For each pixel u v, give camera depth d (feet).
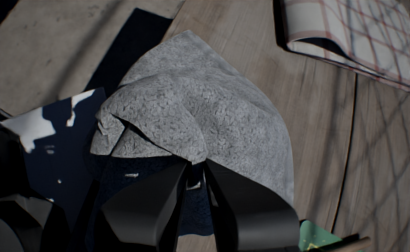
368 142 0.798
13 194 1.011
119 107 0.401
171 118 0.413
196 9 0.835
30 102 3.059
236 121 0.522
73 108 1.245
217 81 0.706
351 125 0.819
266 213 0.233
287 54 0.839
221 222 0.360
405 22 1.011
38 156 1.150
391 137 0.825
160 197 0.278
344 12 0.916
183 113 0.434
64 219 1.072
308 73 0.831
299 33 0.770
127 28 3.571
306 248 0.654
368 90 0.864
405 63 0.906
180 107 0.433
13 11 3.398
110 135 0.466
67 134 1.204
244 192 0.290
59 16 3.479
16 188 1.031
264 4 0.892
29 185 1.104
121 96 0.409
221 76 0.736
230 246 0.328
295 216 0.227
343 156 0.765
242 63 0.798
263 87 0.786
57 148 1.178
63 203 1.112
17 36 3.287
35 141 1.167
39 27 3.380
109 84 3.294
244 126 0.530
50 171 1.142
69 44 3.371
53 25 3.422
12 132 1.129
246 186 0.309
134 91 0.410
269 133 0.572
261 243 0.221
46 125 1.198
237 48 0.812
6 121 1.166
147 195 0.281
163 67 0.700
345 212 0.713
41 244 0.958
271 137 0.581
